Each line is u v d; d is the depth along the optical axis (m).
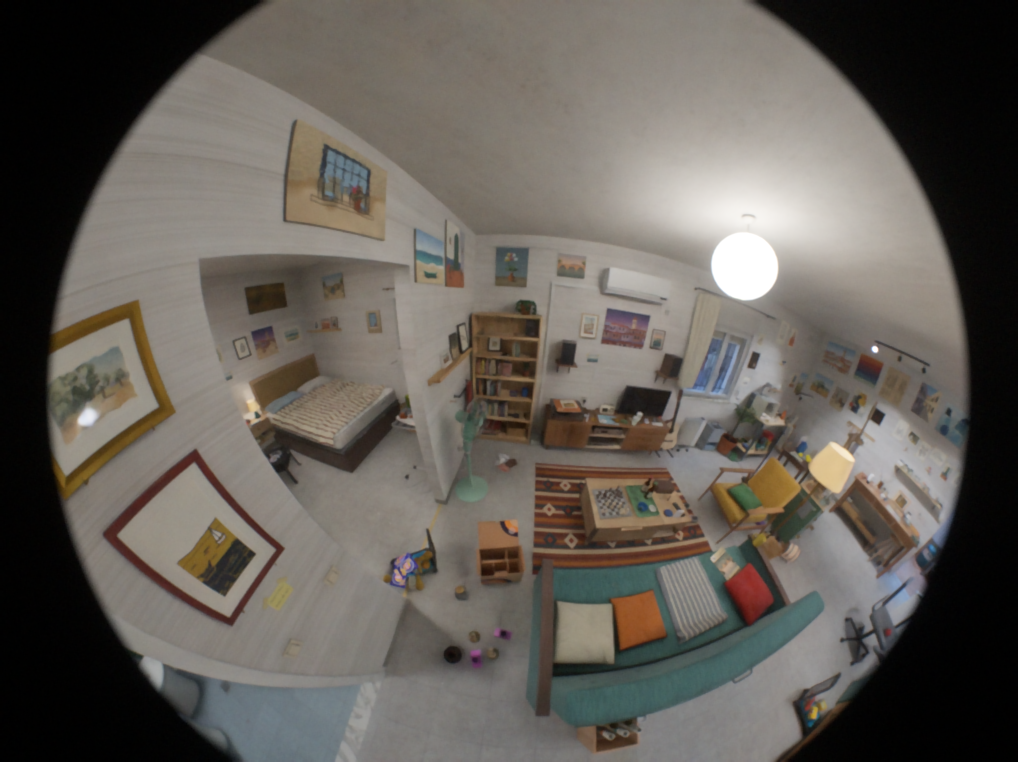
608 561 1.462
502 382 2.866
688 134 0.281
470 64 0.179
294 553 0.400
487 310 2.469
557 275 2.177
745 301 1.851
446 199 1.124
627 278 1.926
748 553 0.865
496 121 0.429
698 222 0.864
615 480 1.858
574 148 0.554
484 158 0.677
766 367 2.162
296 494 1.696
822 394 1.626
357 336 2.804
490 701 0.526
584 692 0.310
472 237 1.979
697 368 2.246
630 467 2.548
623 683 0.311
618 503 1.608
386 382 3.119
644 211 0.992
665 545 1.505
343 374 3.164
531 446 2.942
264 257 0.313
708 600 0.707
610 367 2.607
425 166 0.700
